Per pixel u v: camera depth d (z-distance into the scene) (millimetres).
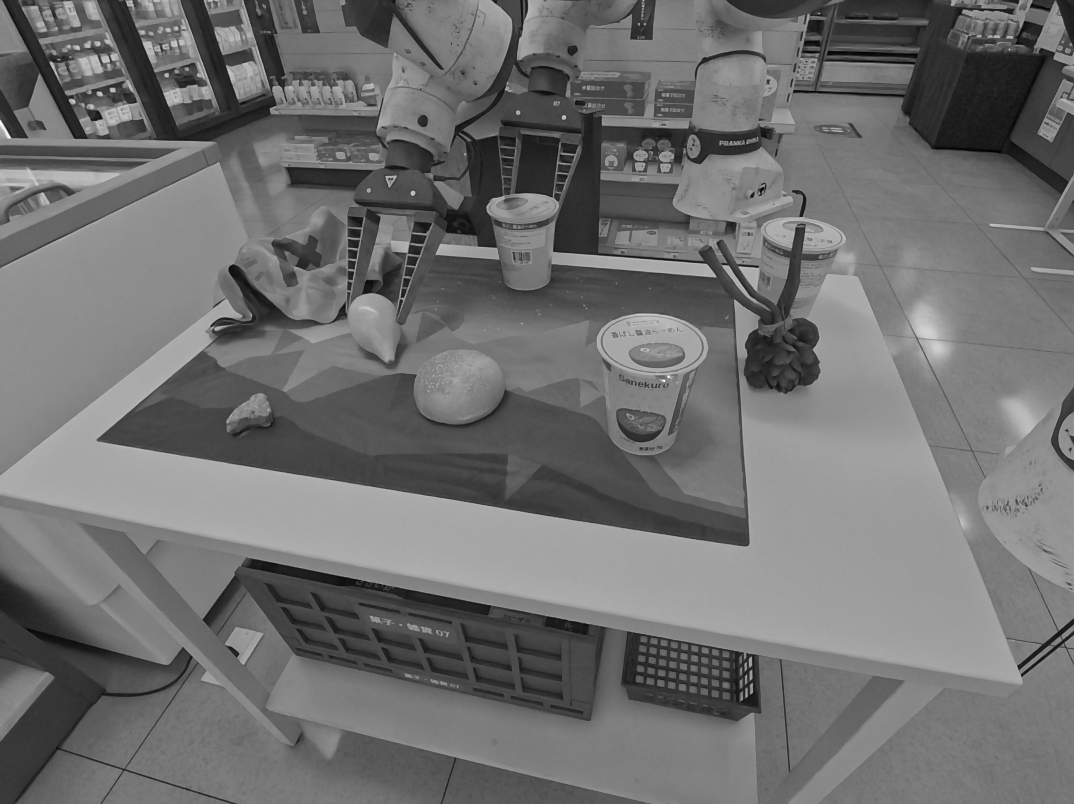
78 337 823
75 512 497
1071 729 1005
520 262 747
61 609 991
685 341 484
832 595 416
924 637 389
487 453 537
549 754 843
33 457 546
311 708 899
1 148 1086
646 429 502
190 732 1036
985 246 2579
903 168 3452
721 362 643
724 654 956
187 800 951
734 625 400
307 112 3139
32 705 953
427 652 831
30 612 1053
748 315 722
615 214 2502
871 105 4751
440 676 878
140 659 1146
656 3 1960
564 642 709
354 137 3345
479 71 587
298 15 2845
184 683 1107
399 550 455
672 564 440
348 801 949
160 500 500
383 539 464
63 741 1023
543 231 724
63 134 3242
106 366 873
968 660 376
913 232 2707
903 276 2361
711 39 849
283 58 3201
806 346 583
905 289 2275
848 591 418
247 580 794
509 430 561
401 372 640
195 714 1061
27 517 781
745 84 840
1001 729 1011
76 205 795
